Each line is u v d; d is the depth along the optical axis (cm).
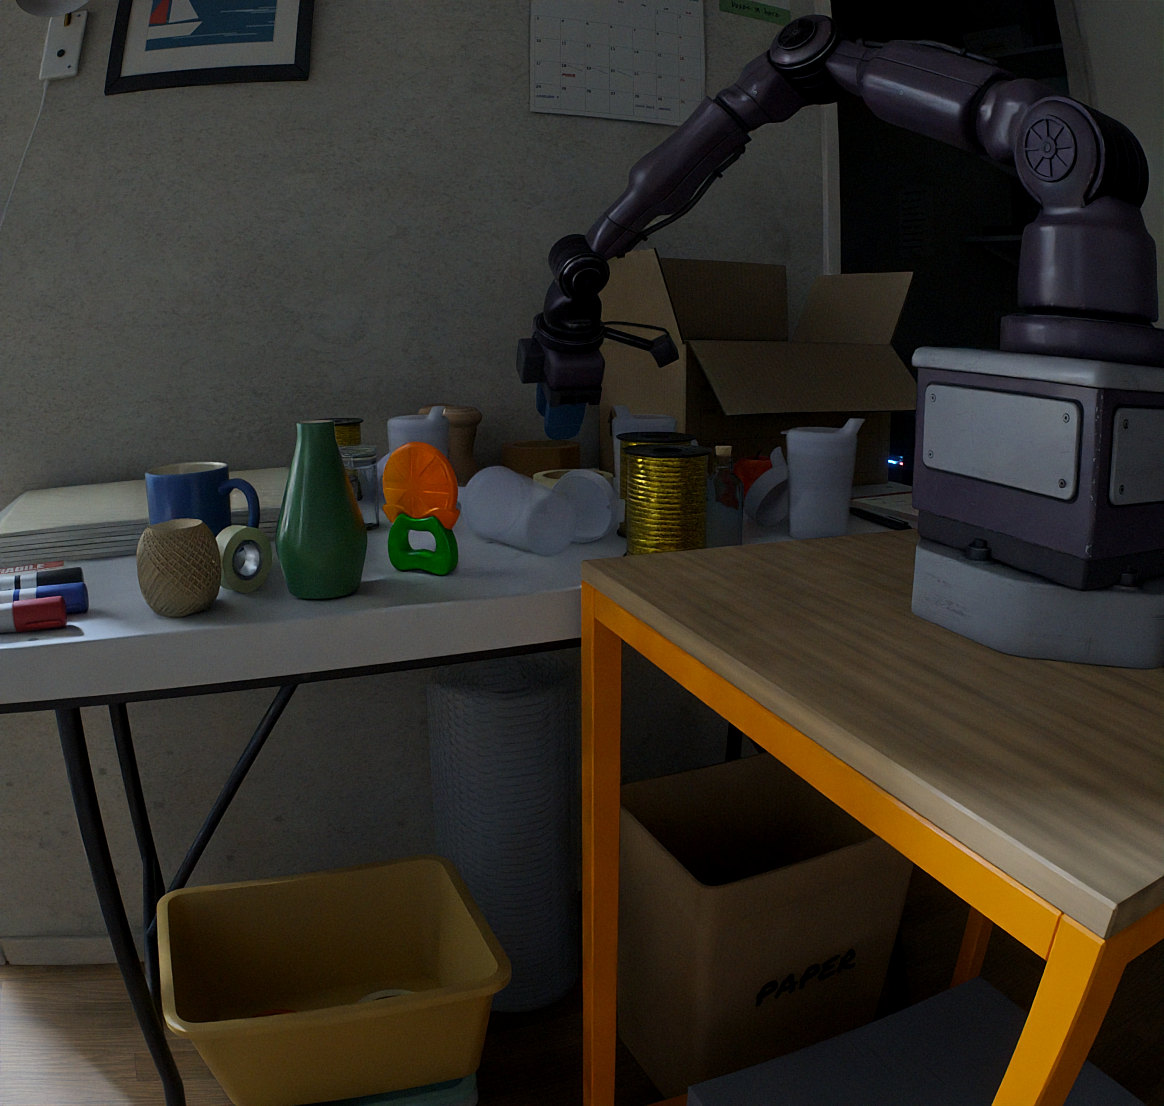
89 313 111.6
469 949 96.1
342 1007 79.8
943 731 42.2
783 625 58.6
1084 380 45.4
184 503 78.8
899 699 46.3
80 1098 93.9
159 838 129.2
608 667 75.5
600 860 79.2
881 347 124.3
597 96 132.5
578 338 90.1
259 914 99.8
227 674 67.9
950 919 144.2
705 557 76.2
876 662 51.7
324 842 140.2
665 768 162.6
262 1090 80.3
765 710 50.0
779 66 73.5
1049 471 48.9
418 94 123.1
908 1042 84.4
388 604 73.1
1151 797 33.6
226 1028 74.5
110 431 116.2
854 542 81.3
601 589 71.6
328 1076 82.7
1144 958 122.0
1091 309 51.1
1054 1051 28.4
